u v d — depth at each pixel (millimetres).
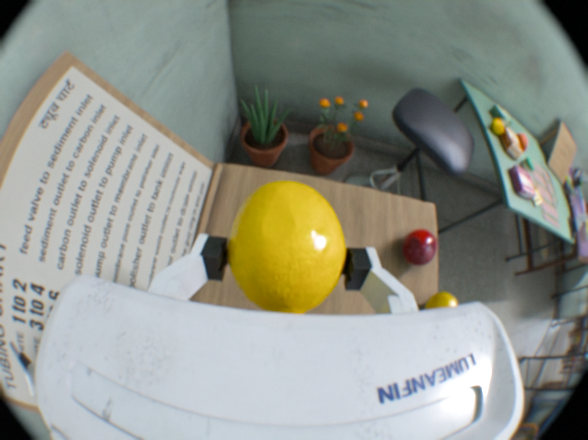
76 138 167
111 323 56
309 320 69
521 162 548
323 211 107
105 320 56
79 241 177
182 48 459
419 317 69
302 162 1310
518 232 1134
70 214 168
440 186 1364
